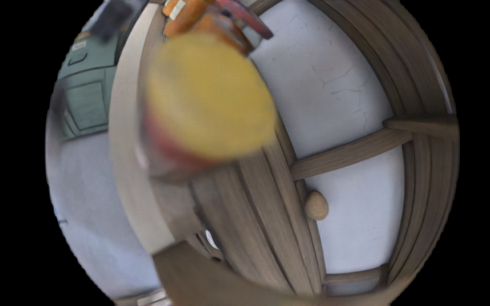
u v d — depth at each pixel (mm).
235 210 133
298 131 299
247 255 118
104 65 156
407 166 125
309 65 246
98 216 276
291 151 294
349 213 241
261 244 139
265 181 188
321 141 269
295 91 283
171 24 101
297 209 234
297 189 262
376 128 185
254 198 160
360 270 192
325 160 234
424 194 53
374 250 176
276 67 296
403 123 87
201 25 71
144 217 65
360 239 215
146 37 92
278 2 219
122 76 70
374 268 151
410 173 112
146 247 54
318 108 259
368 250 191
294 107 293
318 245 270
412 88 57
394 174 163
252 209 164
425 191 51
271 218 170
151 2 82
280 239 168
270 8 245
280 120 306
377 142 163
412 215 80
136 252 380
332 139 253
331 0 91
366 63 162
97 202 308
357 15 72
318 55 226
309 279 194
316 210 214
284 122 317
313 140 281
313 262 224
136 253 376
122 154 66
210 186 122
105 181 407
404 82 71
